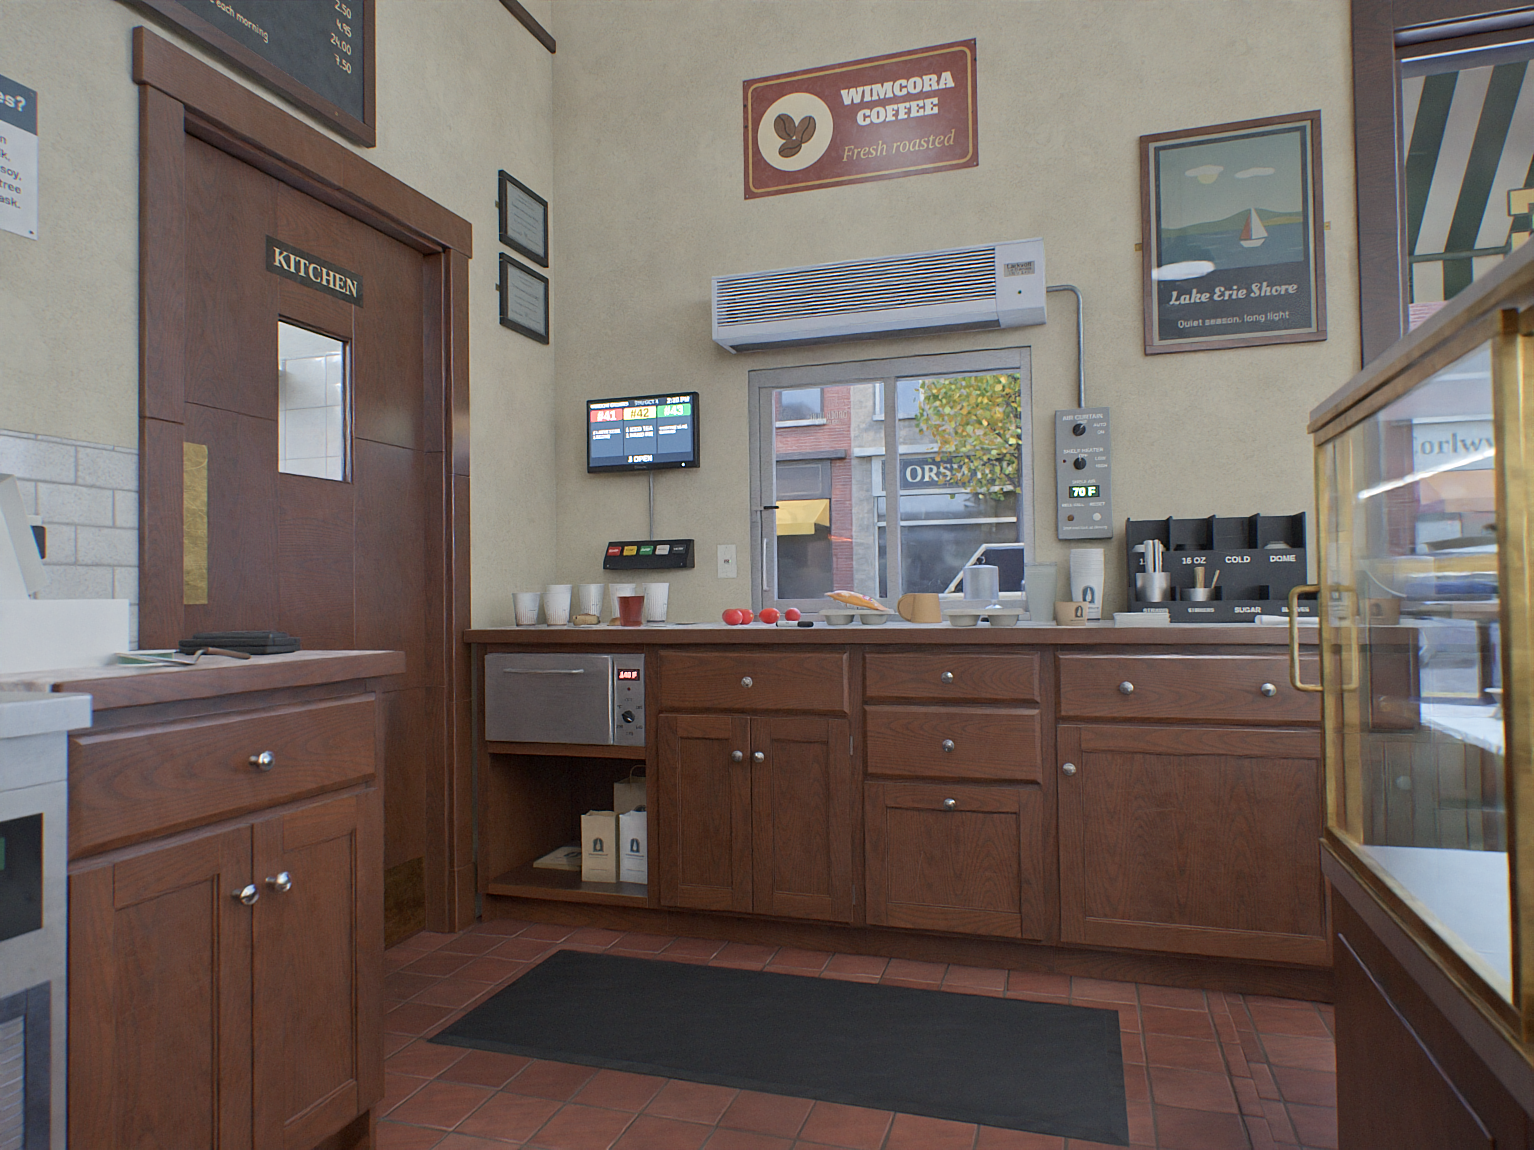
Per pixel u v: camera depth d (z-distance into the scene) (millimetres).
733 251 3393
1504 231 3690
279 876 1490
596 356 3548
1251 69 2901
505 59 3333
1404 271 2840
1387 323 2763
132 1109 1293
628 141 3524
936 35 3190
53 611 1399
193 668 1377
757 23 3381
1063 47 3067
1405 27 2773
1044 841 2493
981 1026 2238
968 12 3160
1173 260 2943
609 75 3553
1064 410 3002
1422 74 3014
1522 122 3410
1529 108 3375
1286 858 2314
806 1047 2147
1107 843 2437
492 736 2968
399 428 2854
